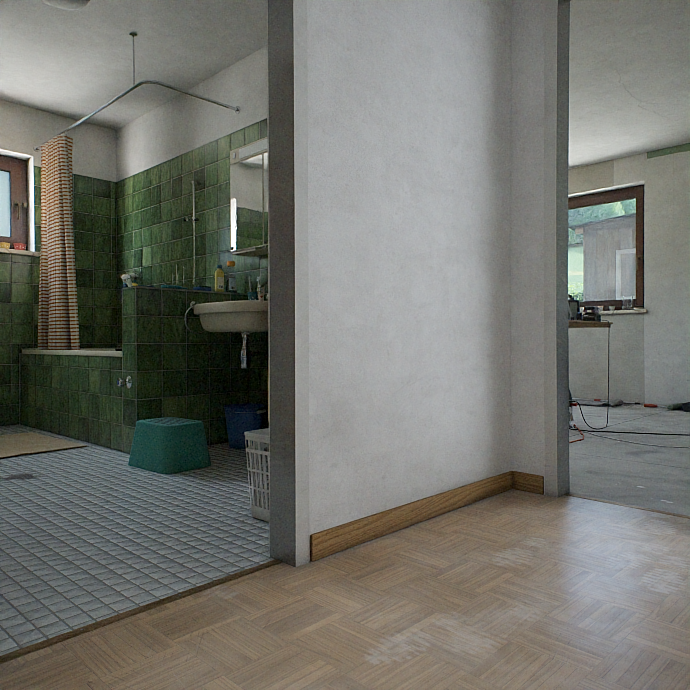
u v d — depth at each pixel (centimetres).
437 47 210.6
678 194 552.0
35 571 161.0
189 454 285.8
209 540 183.9
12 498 236.6
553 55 234.6
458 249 220.0
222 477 269.4
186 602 140.6
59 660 116.2
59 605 140.1
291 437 162.7
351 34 178.9
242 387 370.9
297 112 162.5
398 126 194.9
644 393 572.1
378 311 187.4
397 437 194.0
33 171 459.7
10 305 447.4
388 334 190.9
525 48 243.5
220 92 397.1
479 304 230.4
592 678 109.2
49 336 438.7
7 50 371.7
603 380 598.7
